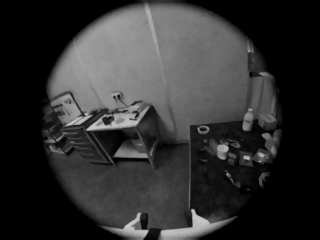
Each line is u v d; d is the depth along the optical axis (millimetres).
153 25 1157
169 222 1037
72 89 1918
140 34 1239
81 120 1724
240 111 1495
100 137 1749
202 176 639
